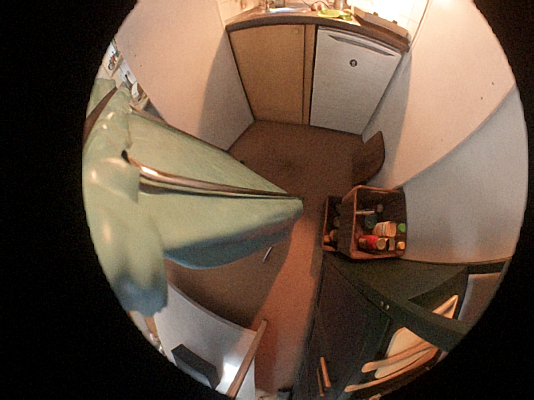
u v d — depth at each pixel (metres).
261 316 0.608
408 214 0.530
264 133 1.202
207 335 0.307
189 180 0.143
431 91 0.346
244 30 0.517
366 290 0.215
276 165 1.085
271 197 0.424
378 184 0.805
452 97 0.237
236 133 1.108
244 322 0.561
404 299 0.122
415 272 0.242
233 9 0.455
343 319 0.248
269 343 0.489
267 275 0.757
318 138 1.198
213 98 0.715
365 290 0.219
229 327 0.392
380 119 0.861
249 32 0.533
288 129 1.226
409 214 0.522
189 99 0.555
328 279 0.531
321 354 0.234
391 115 0.705
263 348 0.454
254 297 0.674
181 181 0.128
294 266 0.797
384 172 0.749
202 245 0.107
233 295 0.657
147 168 0.079
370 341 0.108
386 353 0.067
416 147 0.468
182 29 0.264
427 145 0.395
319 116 1.090
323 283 0.598
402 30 0.392
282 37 0.571
